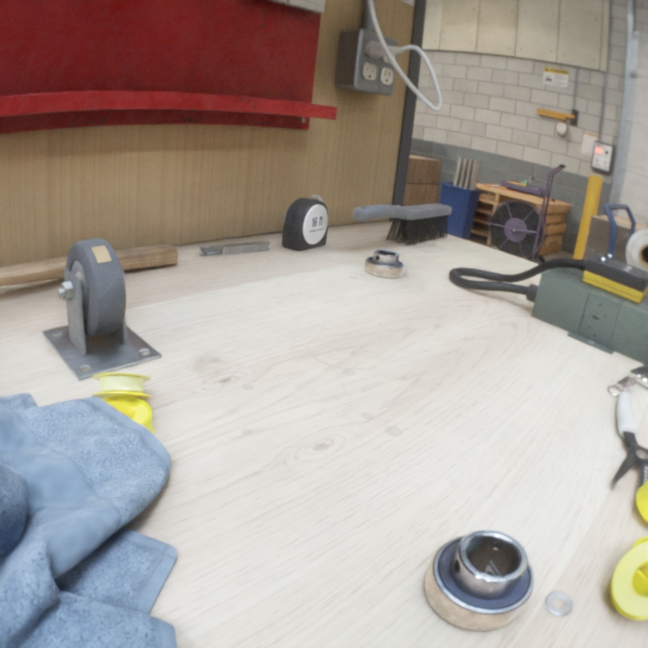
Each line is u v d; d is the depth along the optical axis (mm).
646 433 337
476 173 4878
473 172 4894
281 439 306
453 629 183
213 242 714
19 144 467
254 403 341
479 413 354
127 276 551
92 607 159
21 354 361
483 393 382
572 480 283
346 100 792
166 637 158
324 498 260
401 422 336
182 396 338
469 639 178
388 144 909
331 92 762
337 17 704
